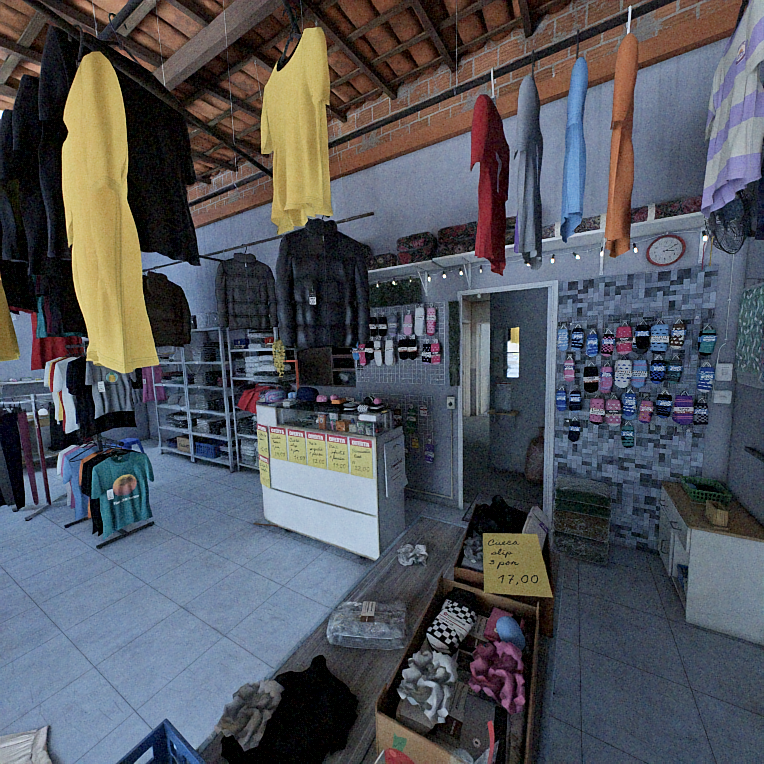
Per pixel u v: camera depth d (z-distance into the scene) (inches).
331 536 103.34
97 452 118.74
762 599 69.58
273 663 69.07
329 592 88.38
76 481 122.68
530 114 36.70
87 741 56.60
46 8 30.30
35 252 56.43
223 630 77.57
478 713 31.14
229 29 82.92
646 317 95.39
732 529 71.80
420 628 39.93
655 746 53.53
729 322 87.18
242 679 65.98
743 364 80.01
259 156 164.62
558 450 110.74
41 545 115.05
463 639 39.82
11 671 69.63
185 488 158.61
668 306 92.73
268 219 166.26
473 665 34.68
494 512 61.74
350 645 43.40
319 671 37.93
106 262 29.30
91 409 109.72
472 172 115.06
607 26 36.92
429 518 75.19
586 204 99.77
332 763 31.64
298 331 74.27
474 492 144.92
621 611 79.72
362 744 33.04
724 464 90.69
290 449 108.11
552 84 98.60
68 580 96.72
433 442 133.78
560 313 106.08
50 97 40.46
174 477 173.00
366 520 95.59
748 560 69.96
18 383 187.17
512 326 159.71
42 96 40.07
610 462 103.69
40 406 201.20
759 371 71.58
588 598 83.92
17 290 90.33
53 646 75.10
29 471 128.30
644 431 98.52
